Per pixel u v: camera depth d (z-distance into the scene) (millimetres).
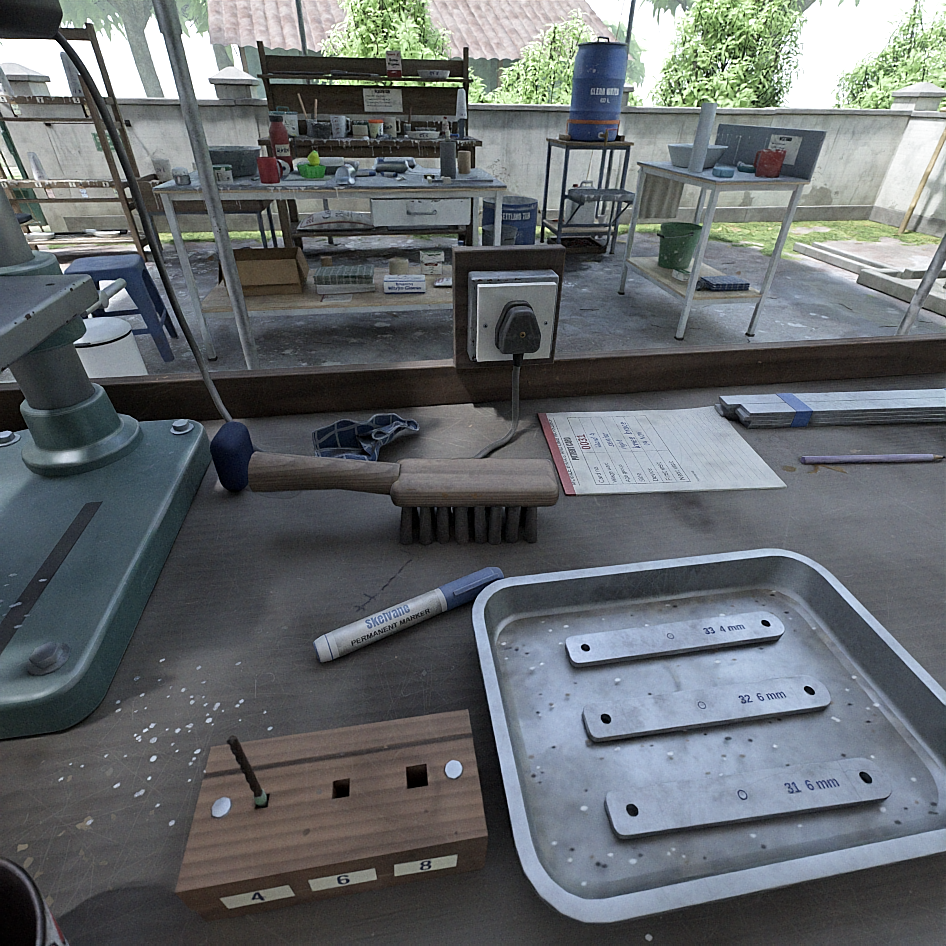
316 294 2676
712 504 465
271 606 365
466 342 549
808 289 3767
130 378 545
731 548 419
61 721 286
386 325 3053
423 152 3853
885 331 3082
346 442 521
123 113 4463
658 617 359
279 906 227
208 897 209
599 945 221
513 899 233
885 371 686
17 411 533
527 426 572
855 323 3189
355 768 240
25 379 404
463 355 557
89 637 303
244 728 295
